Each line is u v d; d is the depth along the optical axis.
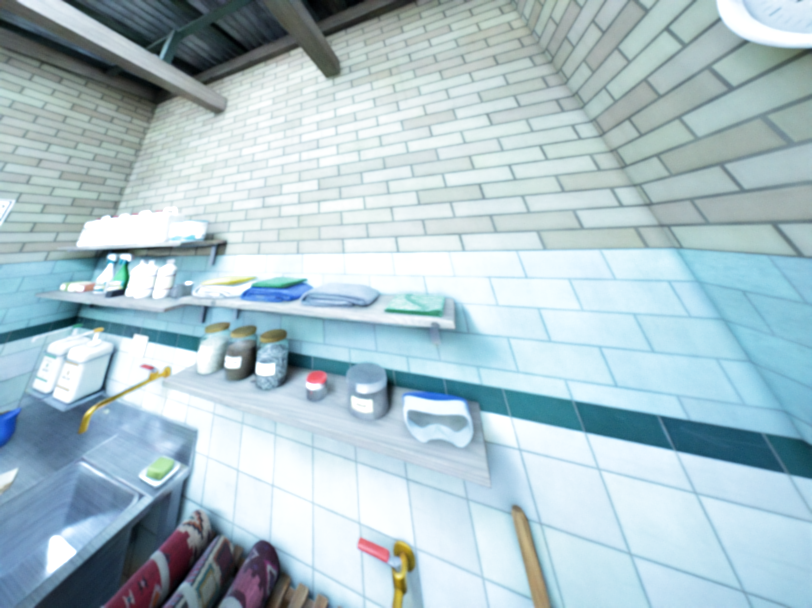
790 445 0.442
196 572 0.598
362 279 0.866
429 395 0.643
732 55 0.396
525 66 0.935
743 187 0.428
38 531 0.779
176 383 0.768
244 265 1.102
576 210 0.699
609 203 0.676
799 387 0.424
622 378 0.548
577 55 0.752
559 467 0.535
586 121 0.778
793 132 0.352
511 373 0.622
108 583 0.648
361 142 1.109
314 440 0.735
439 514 0.578
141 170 1.853
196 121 1.808
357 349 0.785
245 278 0.963
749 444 0.458
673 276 0.577
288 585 0.616
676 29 0.465
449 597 0.526
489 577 0.515
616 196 0.676
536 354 0.618
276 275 1.014
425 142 0.979
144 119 2.086
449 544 0.554
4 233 1.293
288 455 0.747
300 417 0.598
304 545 0.652
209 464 0.828
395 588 0.514
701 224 0.516
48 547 0.772
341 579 0.600
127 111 1.980
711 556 0.431
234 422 0.849
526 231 0.727
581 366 0.579
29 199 1.399
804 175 0.353
